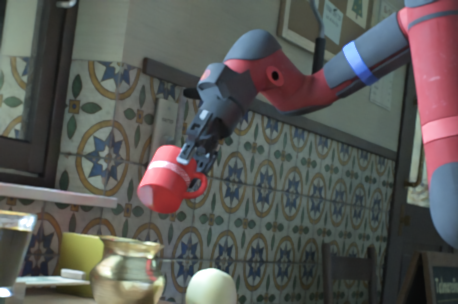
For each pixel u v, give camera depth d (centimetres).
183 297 249.9
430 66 170.4
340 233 345.5
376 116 368.7
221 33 256.0
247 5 267.7
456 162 166.0
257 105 275.5
